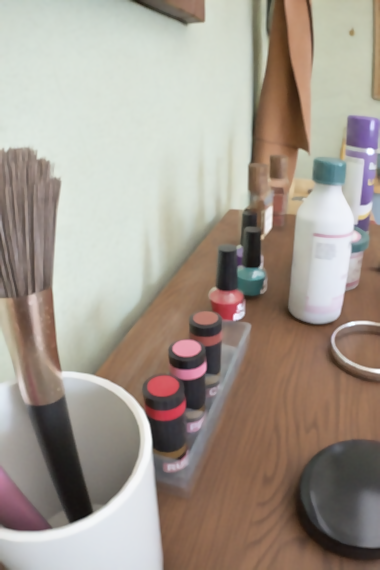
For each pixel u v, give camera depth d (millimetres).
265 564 153
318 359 294
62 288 260
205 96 505
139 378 278
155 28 328
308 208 305
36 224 106
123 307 355
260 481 198
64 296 263
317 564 150
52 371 124
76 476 139
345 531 151
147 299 407
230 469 206
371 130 474
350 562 148
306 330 330
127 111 310
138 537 108
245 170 838
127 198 336
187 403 214
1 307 111
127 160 325
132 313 376
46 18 190
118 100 292
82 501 143
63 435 131
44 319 117
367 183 506
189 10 343
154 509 121
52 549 84
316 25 1450
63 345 267
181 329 334
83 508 144
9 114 184
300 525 171
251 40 757
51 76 209
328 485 175
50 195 109
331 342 299
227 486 196
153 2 289
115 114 292
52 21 195
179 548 162
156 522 127
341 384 267
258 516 178
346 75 1513
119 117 299
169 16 352
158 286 433
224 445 223
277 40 751
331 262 308
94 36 241
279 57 764
